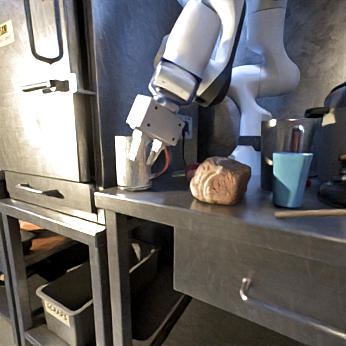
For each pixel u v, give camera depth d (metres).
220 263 0.371
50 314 0.850
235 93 0.731
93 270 0.566
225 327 0.912
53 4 0.456
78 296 1.029
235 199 0.381
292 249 0.293
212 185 0.378
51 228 0.606
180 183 0.588
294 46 0.857
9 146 0.664
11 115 0.626
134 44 0.581
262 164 0.514
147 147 0.489
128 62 0.568
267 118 0.715
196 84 0.388
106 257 0.571
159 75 0.319
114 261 0.515
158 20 0.662
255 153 0.734
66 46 0.459
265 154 0.497
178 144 0.862
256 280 0.344
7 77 0.599
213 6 0.483
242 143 0.755
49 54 0.492
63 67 0.476
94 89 0.494
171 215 0.386
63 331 0.824
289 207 0.376
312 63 0.837
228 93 0.751
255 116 0.713
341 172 0.396
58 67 0.484
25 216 0.673
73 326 0.774
